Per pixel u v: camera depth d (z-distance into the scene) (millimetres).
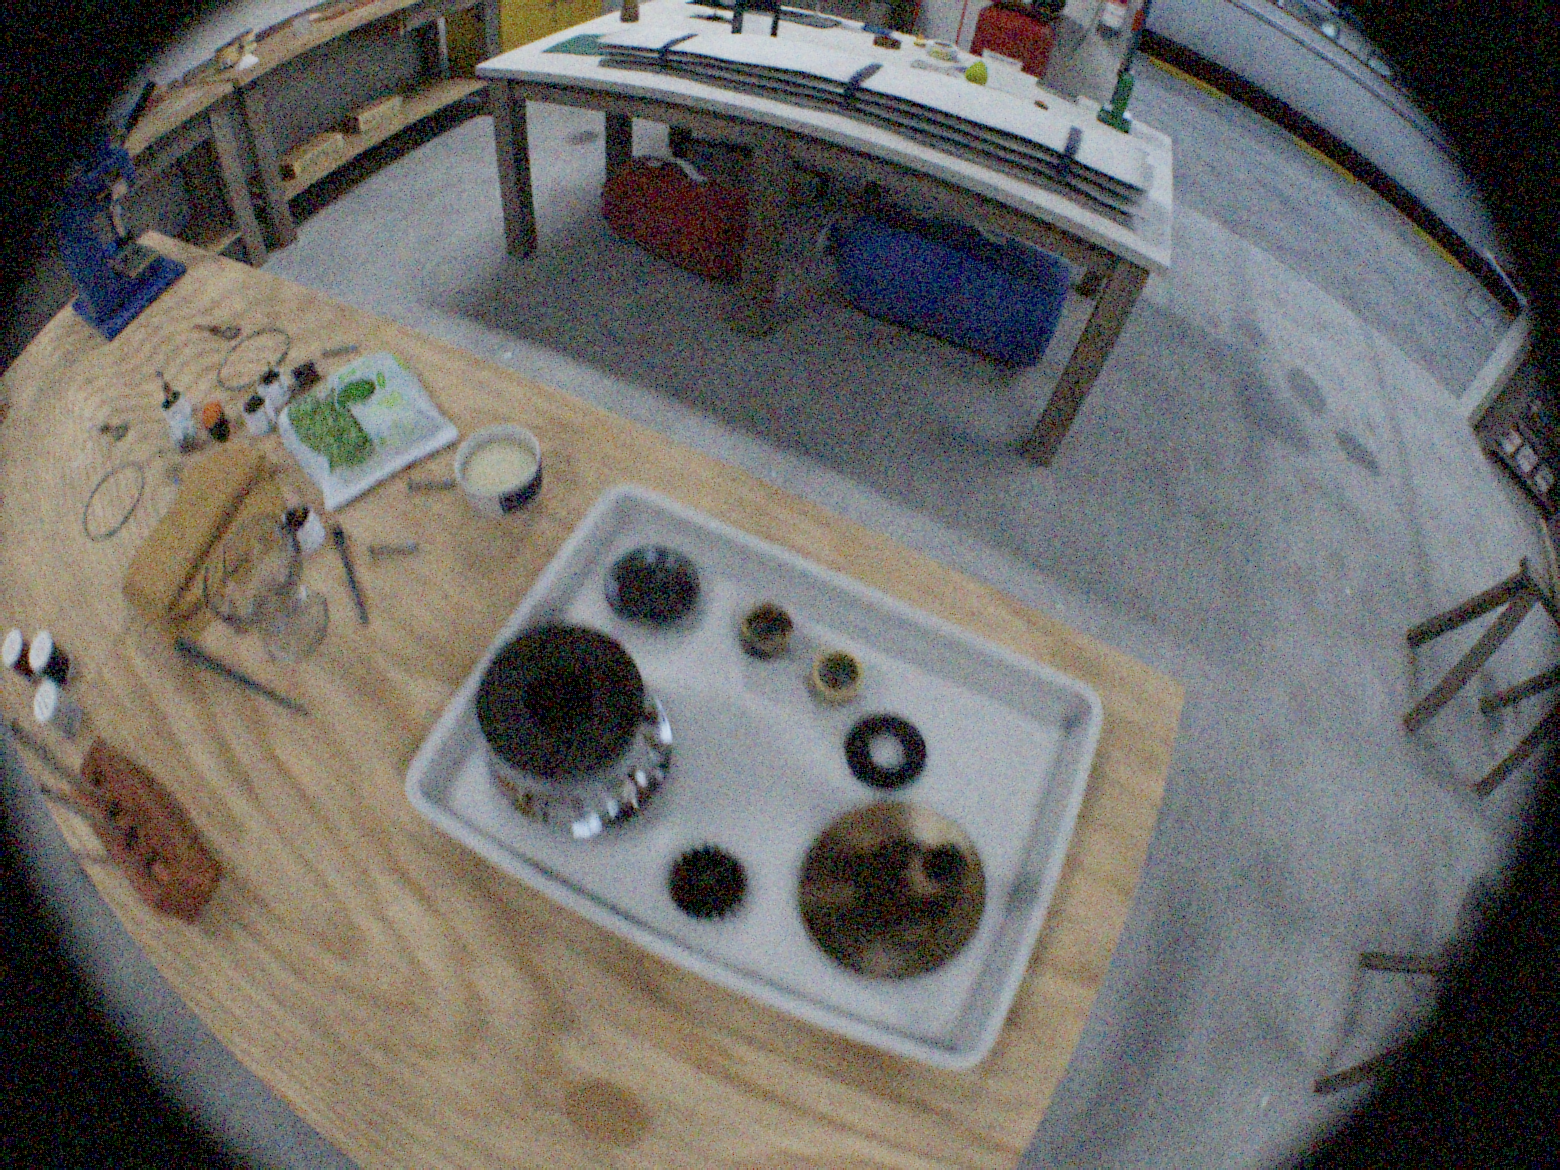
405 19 2190
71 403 729
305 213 2547
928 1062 438
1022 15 2542
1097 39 2743
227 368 778
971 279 1973
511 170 2041
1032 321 1983
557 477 722
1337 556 2021
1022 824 572
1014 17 2552
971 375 2217
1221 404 2351
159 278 869
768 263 1948
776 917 518
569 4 3110
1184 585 1867
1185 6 5057
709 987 486
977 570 1818
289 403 750
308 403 707
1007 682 641
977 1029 463
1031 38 2597
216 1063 926
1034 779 595
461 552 665
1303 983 1241
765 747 592
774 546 666
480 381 787
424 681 592
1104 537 1924
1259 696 1693
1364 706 1701
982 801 581
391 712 572
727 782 573
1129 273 1455
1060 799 576
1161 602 1826
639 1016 467
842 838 543
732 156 2896
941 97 1463
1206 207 3468
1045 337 2001
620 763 515
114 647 552
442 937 478
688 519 674
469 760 557
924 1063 461
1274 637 1804
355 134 2575
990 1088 449
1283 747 1612
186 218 2192
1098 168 1379
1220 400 2364
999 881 544
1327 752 1609
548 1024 454
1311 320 2943
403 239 2413
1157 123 4341
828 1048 465
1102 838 572
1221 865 1429
